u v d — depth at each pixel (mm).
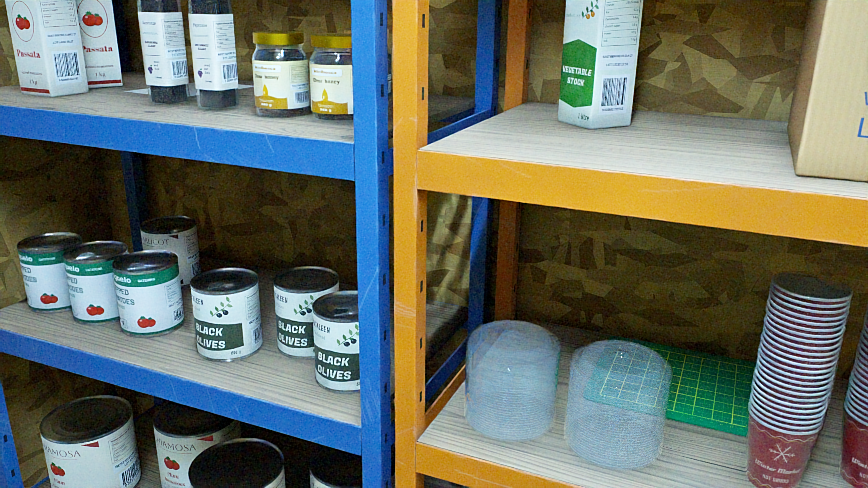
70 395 1599
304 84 961
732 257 1111
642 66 1078
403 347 878
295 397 1012
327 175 845
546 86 1144
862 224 637
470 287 1265
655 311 1186
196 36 976
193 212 1523
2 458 1318
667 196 697
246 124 915
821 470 876
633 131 915
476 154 770
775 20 991
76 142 993
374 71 780
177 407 1401
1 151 1366
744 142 859
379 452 945
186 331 1200
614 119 935
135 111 995
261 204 1444
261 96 950
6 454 1325
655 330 1196
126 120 944
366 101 795
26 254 1219
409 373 886
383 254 864
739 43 1017
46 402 1543
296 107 957
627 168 720
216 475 1208
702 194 683
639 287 1184
